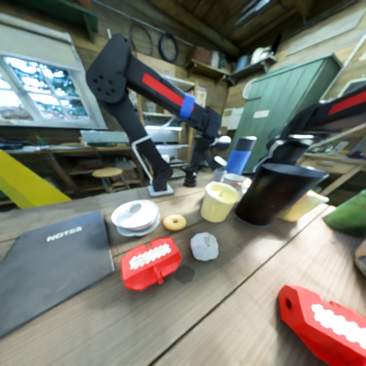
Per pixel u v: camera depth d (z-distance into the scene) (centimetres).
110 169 130.9
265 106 132.1
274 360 11.4
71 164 157.5
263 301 15.5
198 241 20.2
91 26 101.2
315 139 22.8
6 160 79.3
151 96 23.4
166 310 14.4
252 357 11.5
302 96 114.5
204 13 122.2
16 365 10.8
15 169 83.3
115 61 17.8
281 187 19.8
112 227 26.9
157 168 35.0
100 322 13.4
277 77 116.0
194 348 11.9
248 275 18.3
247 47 157.5
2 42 88.2
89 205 34.7
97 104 135.9
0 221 27.7
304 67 99.6
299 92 106.7
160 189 40.4
